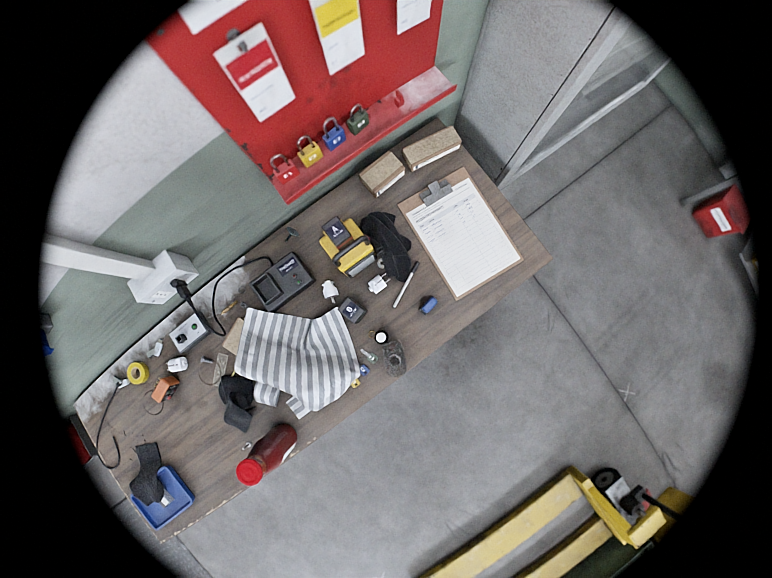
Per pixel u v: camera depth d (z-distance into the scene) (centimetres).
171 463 82.2
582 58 50.7
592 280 177.1
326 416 83.5
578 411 170.9
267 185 69.1
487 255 86.7
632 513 134.3
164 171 46.6
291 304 86.0
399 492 167.5
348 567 163.6
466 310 85.8
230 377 82.7
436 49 63.0
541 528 165.3
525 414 170.9
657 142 184.7
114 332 73.9
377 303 86.0
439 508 166.7
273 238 87.5
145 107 35.4
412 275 86.6
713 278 177.2
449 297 86.1
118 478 81.5
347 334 85.0
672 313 175.4
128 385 84.0
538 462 168.6
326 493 167.4
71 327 58.6
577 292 176.5
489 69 73.1
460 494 167.3
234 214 70.0
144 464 81.6
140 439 82.7
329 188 89.1
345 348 84.7
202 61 35.1
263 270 86.7
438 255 86.7
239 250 85.4
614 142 184.3
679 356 173.2
